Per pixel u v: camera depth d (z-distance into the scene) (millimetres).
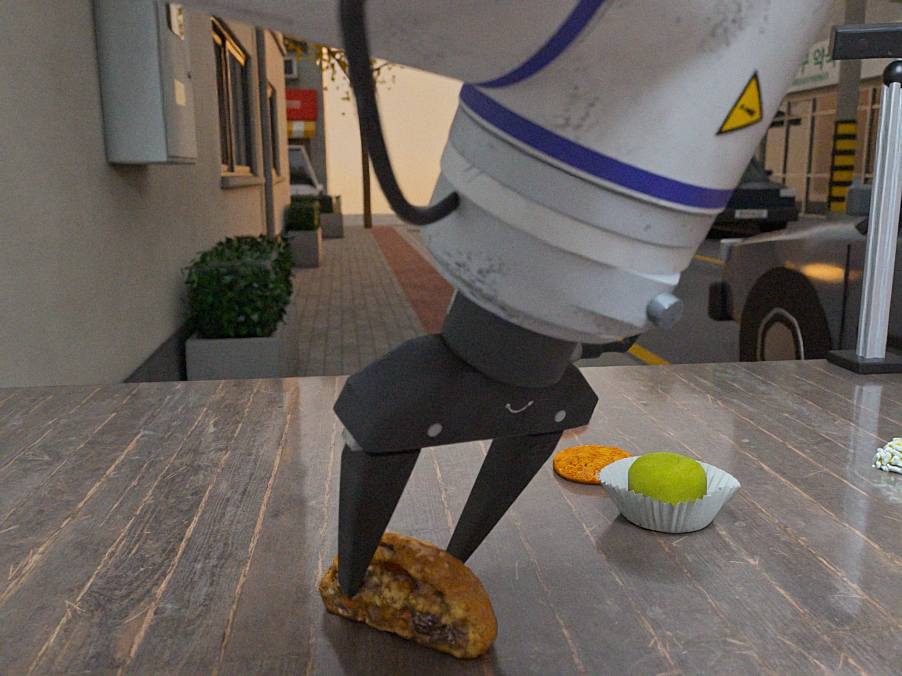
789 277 3435
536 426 340
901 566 418
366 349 5045
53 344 1898
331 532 464
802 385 773
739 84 231
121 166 2544
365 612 366
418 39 196
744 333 3840
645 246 254
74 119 2107
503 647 350
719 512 486
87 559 434
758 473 549
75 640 358
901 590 394
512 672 332
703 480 469
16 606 387
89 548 446
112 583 408
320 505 502
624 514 474
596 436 629
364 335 5486
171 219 3262
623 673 331
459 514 487
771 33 226
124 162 2397
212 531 467
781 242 3563
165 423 672
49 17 1949
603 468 494
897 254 2788
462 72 217
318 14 179
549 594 393
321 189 14734
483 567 421
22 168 1750
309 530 467
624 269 256
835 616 372
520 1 189
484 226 261
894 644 349
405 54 205
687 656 342
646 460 480
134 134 2381
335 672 333
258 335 3324
